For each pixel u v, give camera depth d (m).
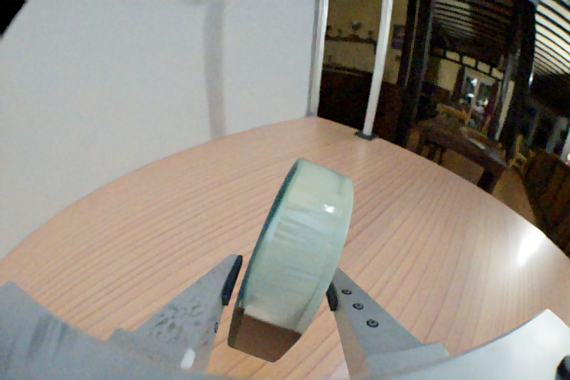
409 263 0.265
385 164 0.493
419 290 0.233
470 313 0.202
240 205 0.334
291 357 0.174
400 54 1.972
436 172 0.502
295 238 0.071
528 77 0.939
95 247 0.237
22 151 0.151
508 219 0.373
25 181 0.180
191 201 0.335
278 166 0.439
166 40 0.300
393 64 2.115
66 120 0.223
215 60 0.417
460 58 4.659
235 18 0.371
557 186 1.642
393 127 2.586
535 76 2.341
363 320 0.057
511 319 0.184
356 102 2.799
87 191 0.334
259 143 0.532
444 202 0.391
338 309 0.068
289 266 0.070
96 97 0.257
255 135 0.578
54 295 0.158
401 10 1.578
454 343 0.176
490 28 1.827
